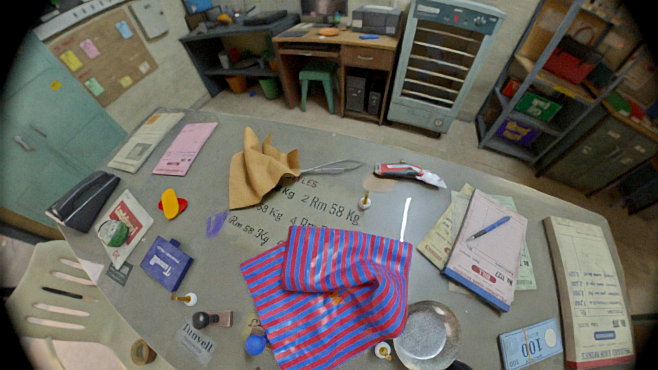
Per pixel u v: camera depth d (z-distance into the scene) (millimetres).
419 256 323
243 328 267
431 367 213
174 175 437
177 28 1442
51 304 358
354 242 318
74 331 410
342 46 1212
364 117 1730
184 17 1427
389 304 224
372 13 1100
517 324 242
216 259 329
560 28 633
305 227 332
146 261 304
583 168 1103
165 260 307
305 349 240
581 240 280
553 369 190
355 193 395
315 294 283
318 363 229
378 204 380
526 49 1056
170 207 377
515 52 1122
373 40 1160
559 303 246
